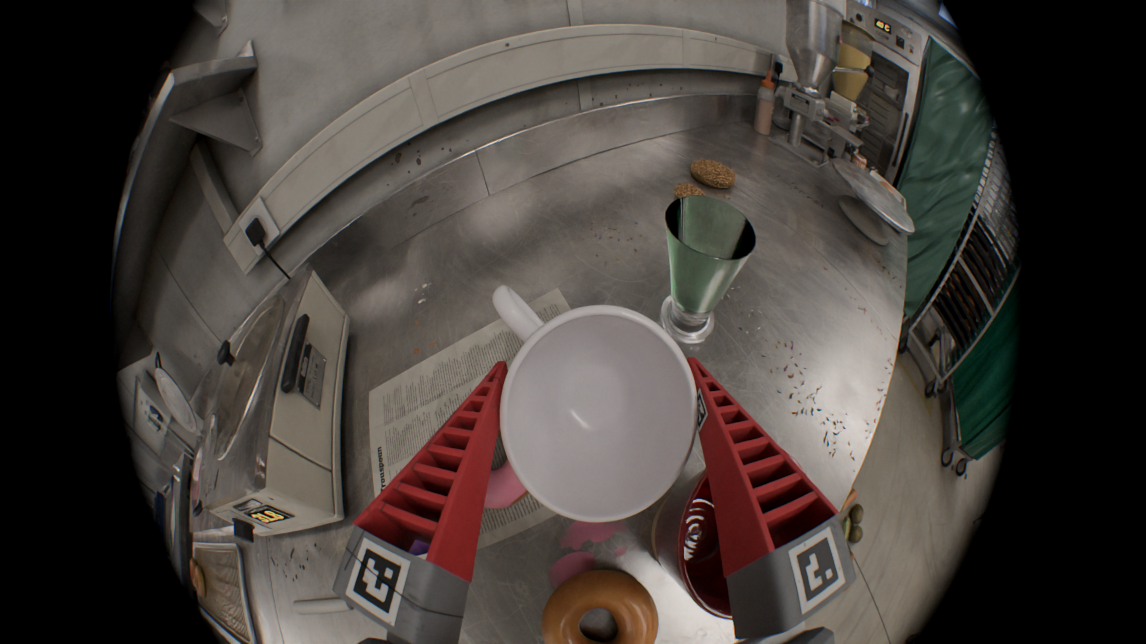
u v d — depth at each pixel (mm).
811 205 391
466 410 96
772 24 503
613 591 125
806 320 249
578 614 120
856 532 403
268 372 148
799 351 229
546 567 161
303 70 197
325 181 313
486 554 170
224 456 80
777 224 364
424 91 329
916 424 481
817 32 268
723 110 667
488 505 177
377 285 421
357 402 274
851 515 485
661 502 181
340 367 285
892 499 379
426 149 427
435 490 75
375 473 215
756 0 428
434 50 321
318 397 215
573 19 383
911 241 586
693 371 107
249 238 229
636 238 381
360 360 317
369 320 366
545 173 561
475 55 333
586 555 164
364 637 92
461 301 356
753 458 72
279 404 147
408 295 385
